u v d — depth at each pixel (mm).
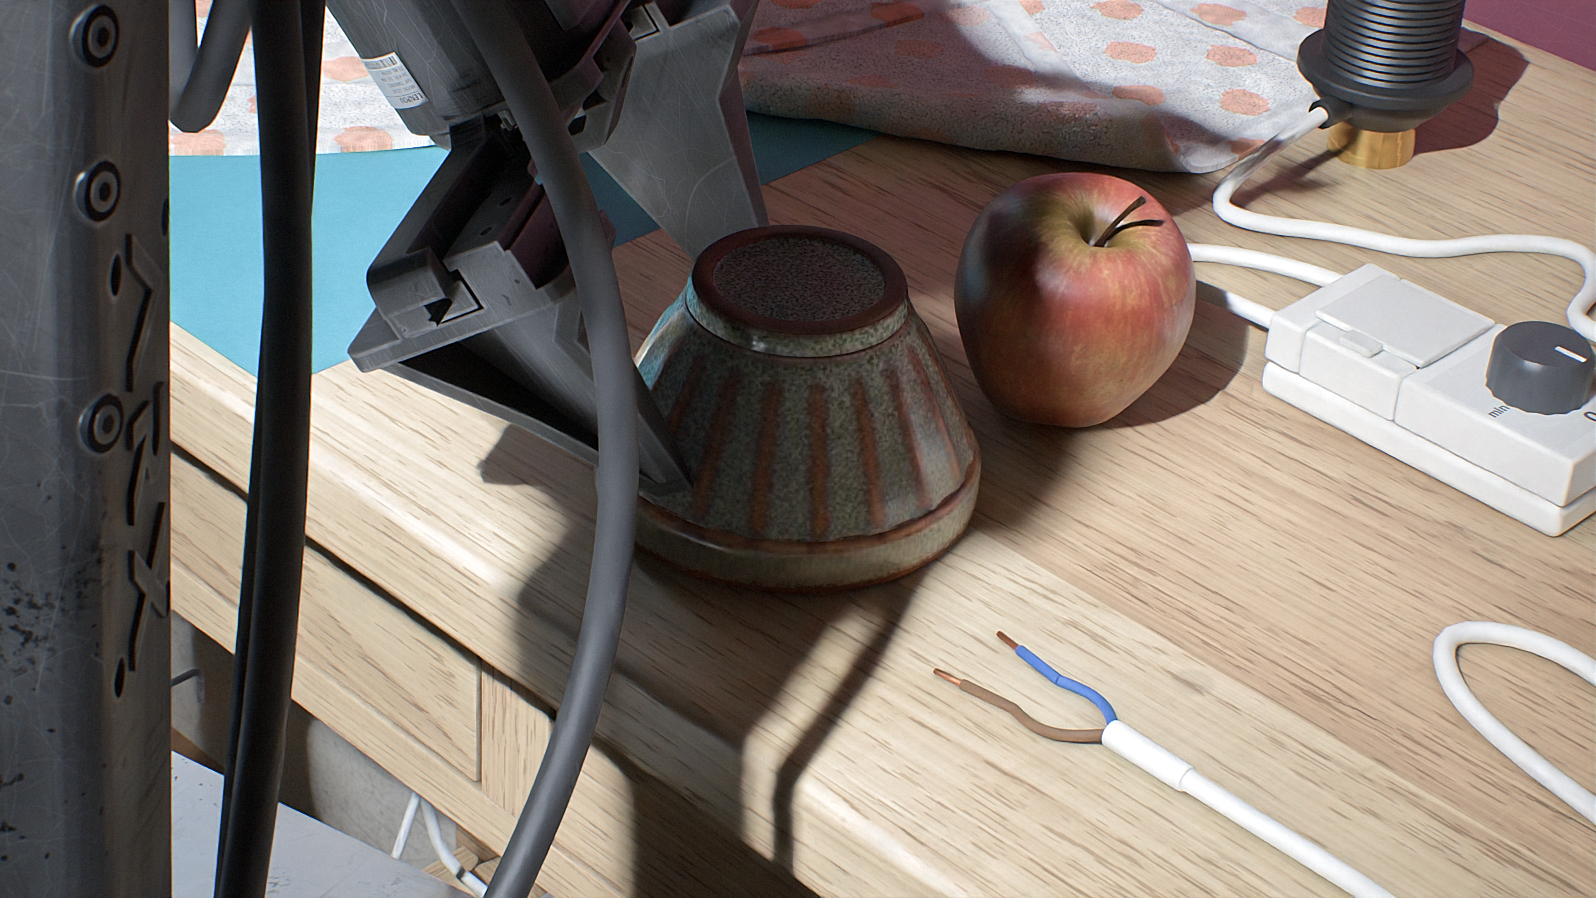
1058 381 758
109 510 426
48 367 414
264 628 493
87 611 427
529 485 750
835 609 714
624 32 692
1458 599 731
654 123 760
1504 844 655
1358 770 674
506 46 501
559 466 758
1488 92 965
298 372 481
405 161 887
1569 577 741
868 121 911
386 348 665
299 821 730
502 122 709
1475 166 922
